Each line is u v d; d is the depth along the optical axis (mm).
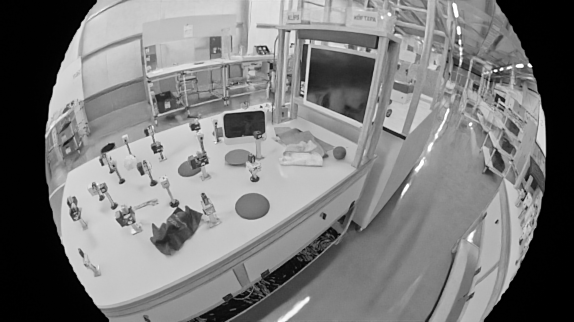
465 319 345
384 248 1430
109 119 3337
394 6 2006
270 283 994
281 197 716
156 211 576
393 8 2033
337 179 827
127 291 294
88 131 2778
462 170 2519
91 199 518
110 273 310
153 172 752
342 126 1338
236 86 3971
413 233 1547
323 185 789
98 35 2369
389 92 785
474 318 267
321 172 862
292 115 1328
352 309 998
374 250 1418
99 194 527
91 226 413
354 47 819
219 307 810
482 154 3146
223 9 4892
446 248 1349
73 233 322
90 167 687
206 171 803
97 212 480
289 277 1039
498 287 265
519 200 575
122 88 3804
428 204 1875
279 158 929
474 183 2219
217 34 3819
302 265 1118
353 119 875
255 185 760
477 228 1483
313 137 1090
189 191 689
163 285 363
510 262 303
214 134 1069
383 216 1742
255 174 768
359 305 1020
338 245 1467
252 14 5213
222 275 525
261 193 725
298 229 744
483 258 635
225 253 497
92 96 3062
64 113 1515
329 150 1025
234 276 578
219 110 3774
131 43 3449
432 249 1367
